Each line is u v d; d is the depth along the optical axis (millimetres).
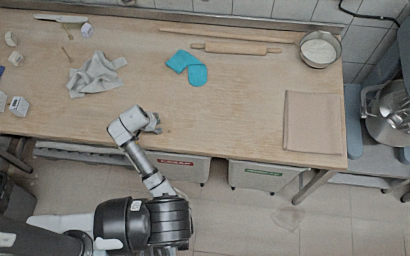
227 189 2236
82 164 2329
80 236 715
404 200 2130
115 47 1698
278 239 2096
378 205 2175
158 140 1474
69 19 1702
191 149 1453
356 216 2148
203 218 2158
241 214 2165
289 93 1550
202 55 1669
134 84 1602
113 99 1568
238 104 1546
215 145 1460
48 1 1759
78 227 741
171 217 731
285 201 2196
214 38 1713
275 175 1746
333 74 1606
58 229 738
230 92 1574
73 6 1761
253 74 1615
